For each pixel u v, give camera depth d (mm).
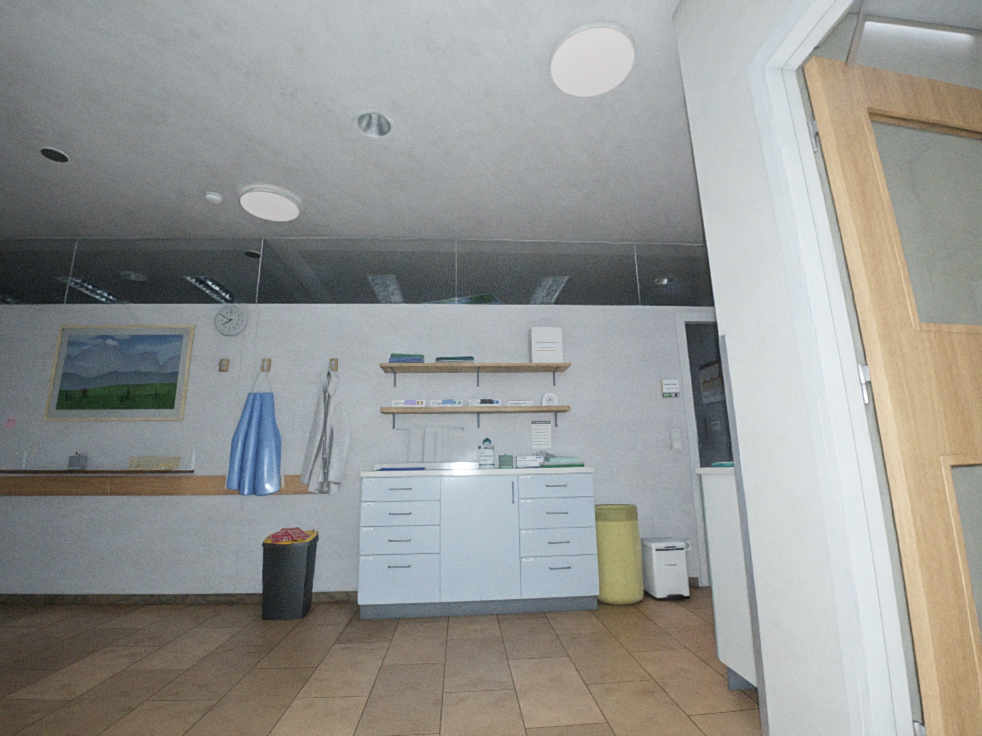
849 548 1043
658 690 1808
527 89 2305
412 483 2900
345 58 2096
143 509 3174
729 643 1795
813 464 1168
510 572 2828
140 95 2248
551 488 2956
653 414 3593
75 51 1976
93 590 3037
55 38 1905
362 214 3431
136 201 3158
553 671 2014
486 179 3043
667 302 5448
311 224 3551
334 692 1843
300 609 2788
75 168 2774
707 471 1962
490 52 2087
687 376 3675
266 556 2828
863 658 994
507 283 4800
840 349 1158
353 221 3526
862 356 1527
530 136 2645
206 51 2024
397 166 2888
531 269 4468
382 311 3613
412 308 3636
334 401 3318
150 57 2036
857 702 1004
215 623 2683
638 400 3608
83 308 3446
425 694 1824
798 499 1220
